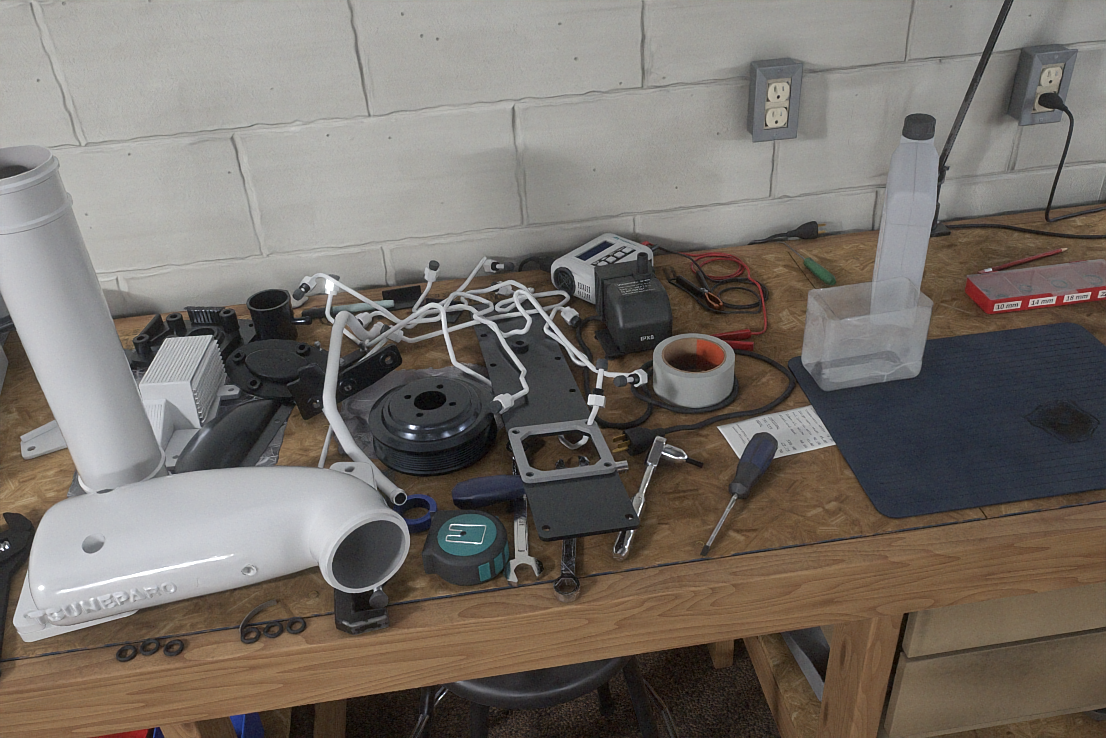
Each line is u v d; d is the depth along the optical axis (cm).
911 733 122.6
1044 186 164.1
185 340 130.4
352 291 138.5
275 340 134.4
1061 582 106.5
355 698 197.8
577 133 147.2
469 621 96.7
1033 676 119.4
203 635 97.0
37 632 96.9
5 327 133.9
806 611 103.1
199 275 151.3
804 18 142.3
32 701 94.1
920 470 110.9
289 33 133.2
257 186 144.5
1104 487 107.1
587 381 128.5
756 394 125.2
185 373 123.2
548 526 99.6
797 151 154.0
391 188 147.8
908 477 110.0
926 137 129.6
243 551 94.5
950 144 148.9
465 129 144.2
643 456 116.2
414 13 134.1
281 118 139.5
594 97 144.6
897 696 118.1
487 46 138.0
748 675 197.3
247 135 140.1
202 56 133.3
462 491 107.6
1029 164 161.3
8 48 129.2
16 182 88.4
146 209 144.2
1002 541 101.7
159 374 123.4
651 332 132.1
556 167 149.7
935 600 105.1
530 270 156.0
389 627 96.6
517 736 188.5
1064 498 106.4
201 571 94.1
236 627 97.8
